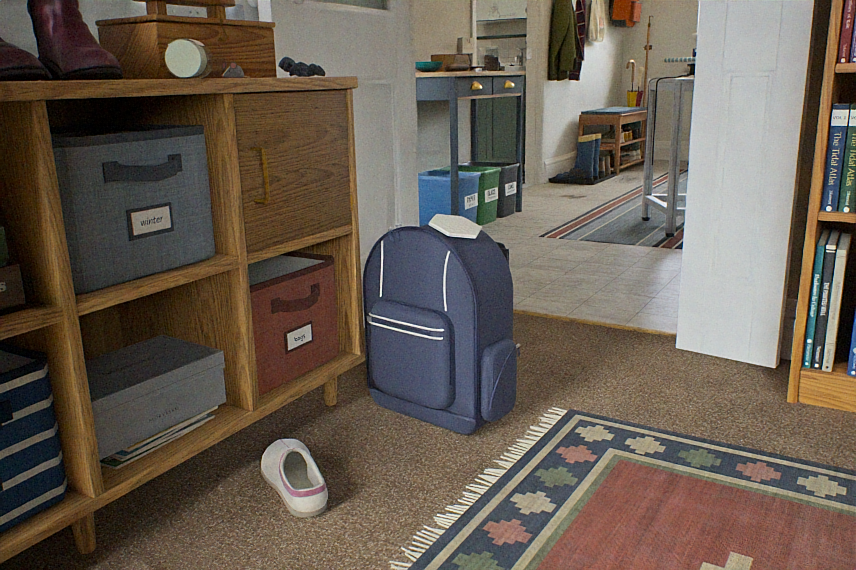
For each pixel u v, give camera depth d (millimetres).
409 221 2582
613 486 1446
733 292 2021
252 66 1591
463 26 4293
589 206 4554
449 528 1322
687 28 6572
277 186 1514
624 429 1675
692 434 1658
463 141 4453
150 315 1624
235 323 1493
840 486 1429
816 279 1735
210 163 1423
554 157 5724
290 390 1633
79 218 1175
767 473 1480
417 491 1452
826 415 1735
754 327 2006
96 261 1211
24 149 1093
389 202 2476
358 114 2260
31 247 1143
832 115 1643
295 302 1617
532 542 1277
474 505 1390
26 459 1150
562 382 1953
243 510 1400
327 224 1668
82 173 1170
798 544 1257
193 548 1289
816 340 1767
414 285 1630
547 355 2144
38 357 1182
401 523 1349
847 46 1590
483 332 1604
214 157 1414
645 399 1841
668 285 2823
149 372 1380
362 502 1419
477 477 1498
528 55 5324
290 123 1526
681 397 1848
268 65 1627
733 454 1557
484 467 1536
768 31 1829
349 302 1812
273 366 1620
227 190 1417
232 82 1362
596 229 3854
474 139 4449
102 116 1550
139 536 1327
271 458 1474
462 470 1526
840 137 1643
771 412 1756
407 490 1457
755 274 1975
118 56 1474
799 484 1438
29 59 1139
